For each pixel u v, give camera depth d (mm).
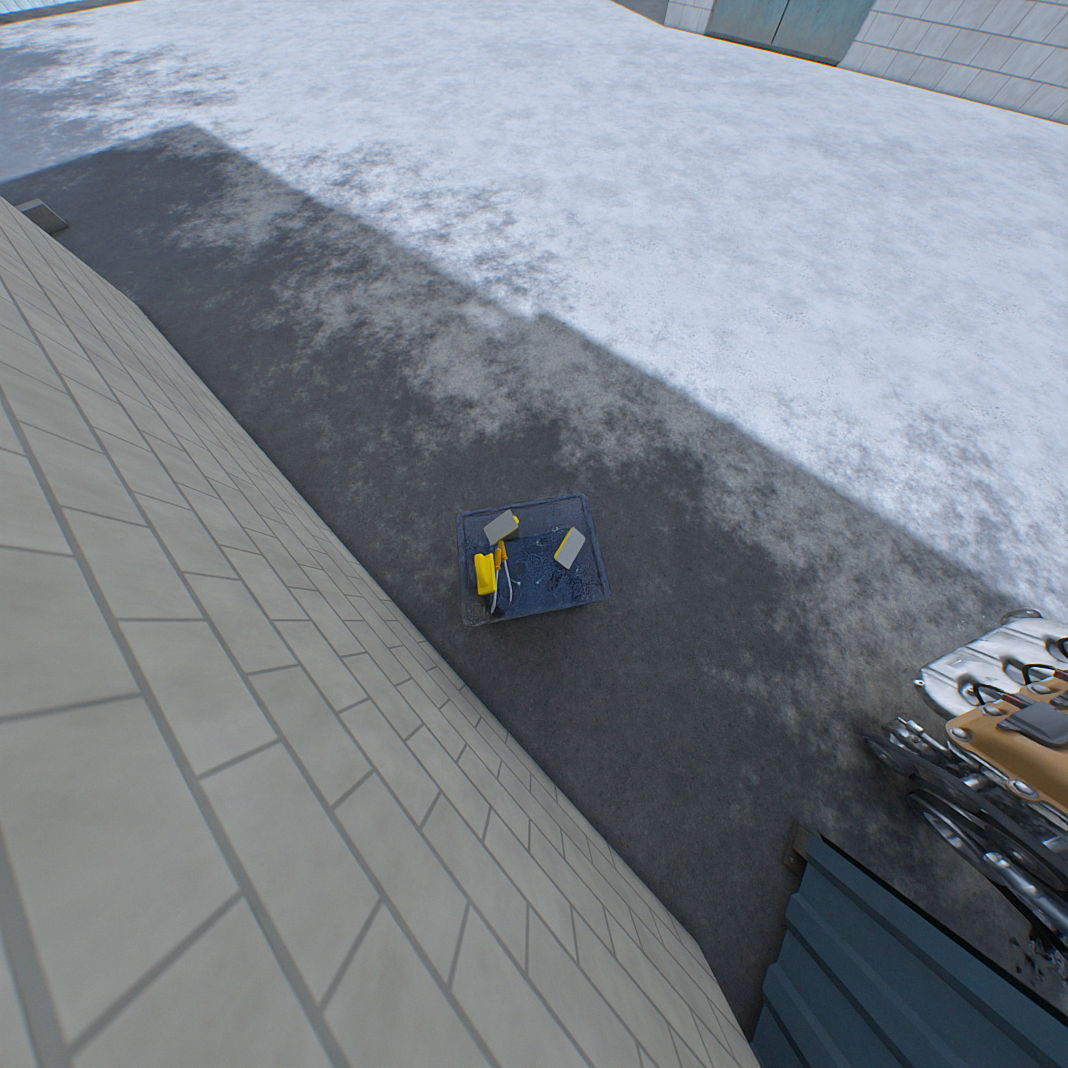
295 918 232
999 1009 445
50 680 230
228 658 371
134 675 278
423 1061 223
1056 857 539
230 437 1103
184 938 186
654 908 720
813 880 734
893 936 579
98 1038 143
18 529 297
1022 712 598
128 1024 152
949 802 763
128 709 254
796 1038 592
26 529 303
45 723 211
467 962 303
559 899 487
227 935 200
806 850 773
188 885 204
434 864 364
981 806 622
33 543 298
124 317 1270
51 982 145
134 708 258
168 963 174
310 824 294
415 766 479
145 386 851
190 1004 169
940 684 790
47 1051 133
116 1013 152
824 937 648
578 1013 351
